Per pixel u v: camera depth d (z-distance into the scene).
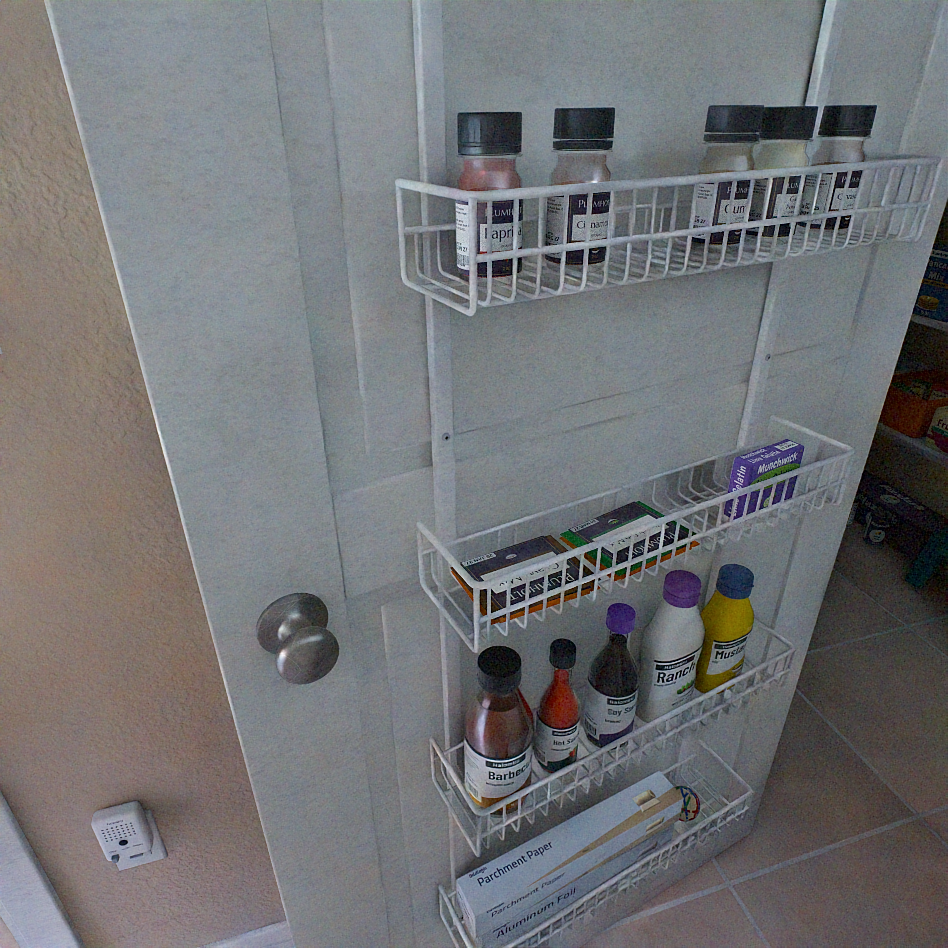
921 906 1.272
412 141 0.467
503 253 0.402
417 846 0.830
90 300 0.647
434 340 0.526
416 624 0.668
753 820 1.369
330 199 0.461
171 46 0.378
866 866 1.340
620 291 0.616
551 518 0.694
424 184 0.423
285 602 0.569
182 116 0.394
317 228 0.465
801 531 0.962
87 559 0.768
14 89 0.558
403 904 0.877
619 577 0.617
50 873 0.973
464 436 0.603
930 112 0.716
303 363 0.493
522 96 0.492
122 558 0.780
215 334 0.455
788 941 1.222
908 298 0.845
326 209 0.462
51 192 0.598
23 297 0.629
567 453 0.666
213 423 0.480
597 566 0.575
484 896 0.815
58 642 0.806
